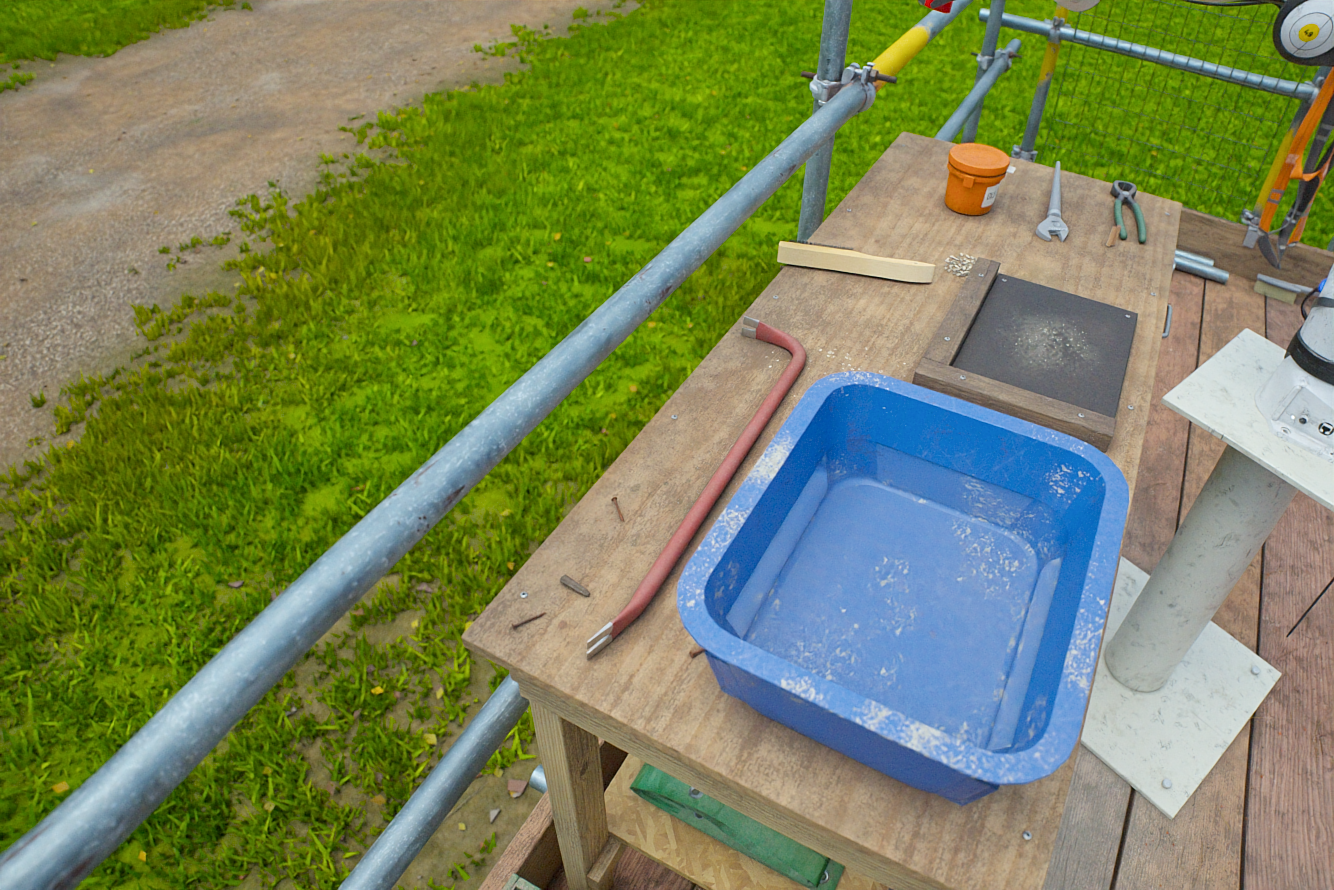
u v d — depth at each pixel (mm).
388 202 8424
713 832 1354
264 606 4889
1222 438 1302
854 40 12375
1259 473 1370
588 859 1302
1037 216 1597
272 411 6115
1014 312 1332
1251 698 1777
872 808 762
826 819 754
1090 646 717
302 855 3834
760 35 12574
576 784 1126
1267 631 1925
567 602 919
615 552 972
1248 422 1321
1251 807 1606
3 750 4147
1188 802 1617
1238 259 3090
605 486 1049
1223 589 1552
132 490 5466
